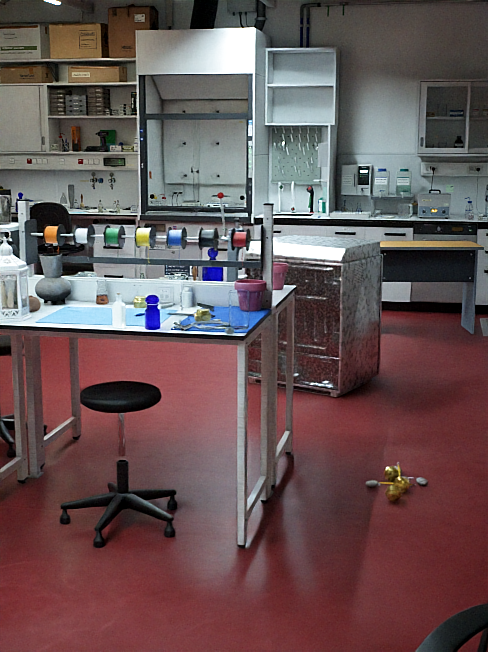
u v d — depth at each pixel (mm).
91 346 7525
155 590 3444
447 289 8943
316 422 5508
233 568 3623
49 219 9344
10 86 10039
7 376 6561
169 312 4046
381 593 3426
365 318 6203
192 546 3819
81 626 3187
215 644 3076
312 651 3035
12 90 10043
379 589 3457
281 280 4666
